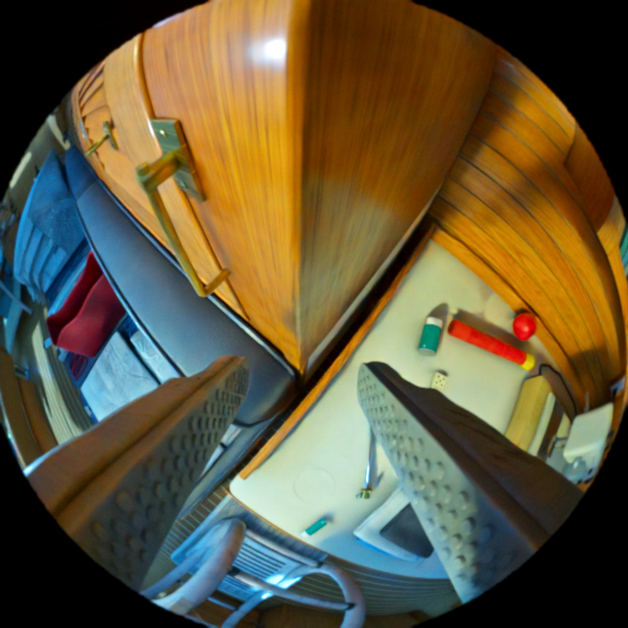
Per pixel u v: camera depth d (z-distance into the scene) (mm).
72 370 579
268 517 280
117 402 535
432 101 50
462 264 451
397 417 51
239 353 225
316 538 268
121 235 270
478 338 362
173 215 116
